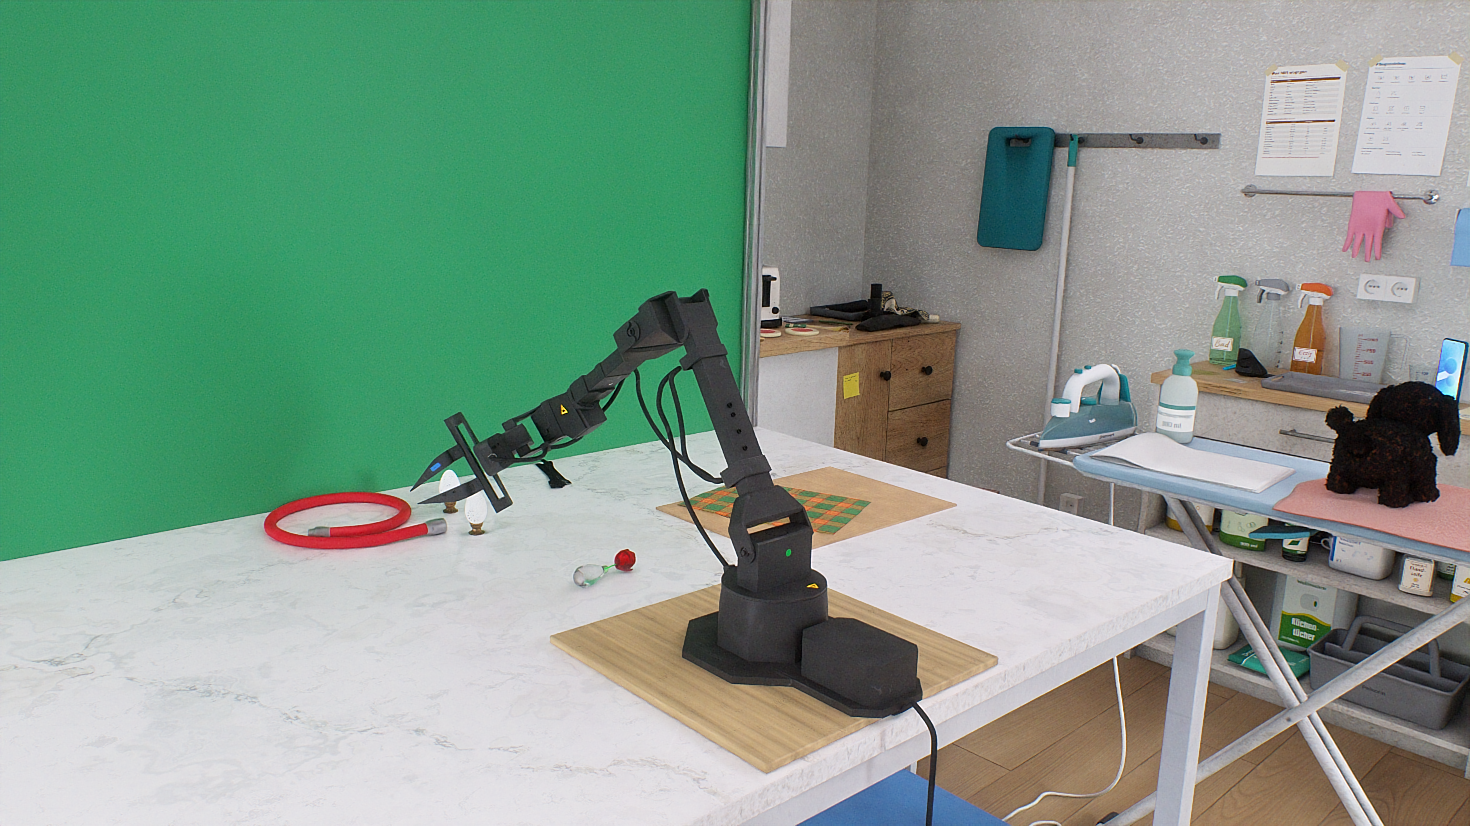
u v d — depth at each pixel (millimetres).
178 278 1612
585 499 1875
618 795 1008
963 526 1789
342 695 1179
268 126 1657
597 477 2005
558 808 985
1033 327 3792
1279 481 1889
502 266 1964
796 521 1312
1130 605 1483
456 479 1776
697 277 2270
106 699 1158
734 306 2354
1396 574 2899
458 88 1848
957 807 2085
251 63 1626
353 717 1133
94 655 1256
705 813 984
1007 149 3706
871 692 1141
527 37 1915
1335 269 3086
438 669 1243
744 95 2266
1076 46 3545
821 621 1257
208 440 1682
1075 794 2565
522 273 1993
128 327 1580
